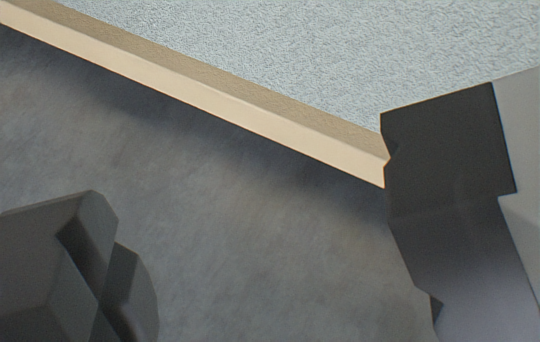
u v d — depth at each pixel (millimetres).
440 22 301
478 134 84
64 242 96
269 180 408
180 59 397
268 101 378
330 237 389
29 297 89
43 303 88
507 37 293
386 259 380
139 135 432
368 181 400
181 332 378
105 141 434
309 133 369
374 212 392
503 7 277
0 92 460
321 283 379
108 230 102
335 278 379
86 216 99
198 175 416
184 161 421
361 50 326
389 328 365
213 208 406
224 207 405
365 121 355
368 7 310
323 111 371
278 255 389
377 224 389
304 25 335
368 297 373
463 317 83
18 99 456
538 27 272
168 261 396
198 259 394
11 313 88
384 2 309
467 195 78
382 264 379
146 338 103
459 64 314
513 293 81
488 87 89
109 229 103
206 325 378
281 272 385
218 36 365
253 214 401
